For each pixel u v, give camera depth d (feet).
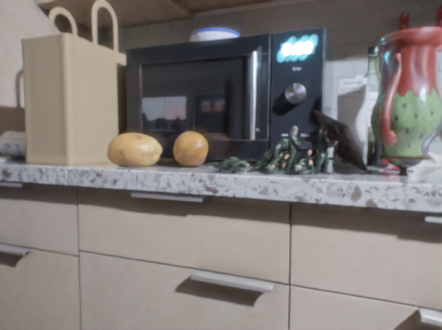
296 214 1.907
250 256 2.026
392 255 1.742
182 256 2.199
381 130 1.761
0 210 2.813
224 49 2.512
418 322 1.722
